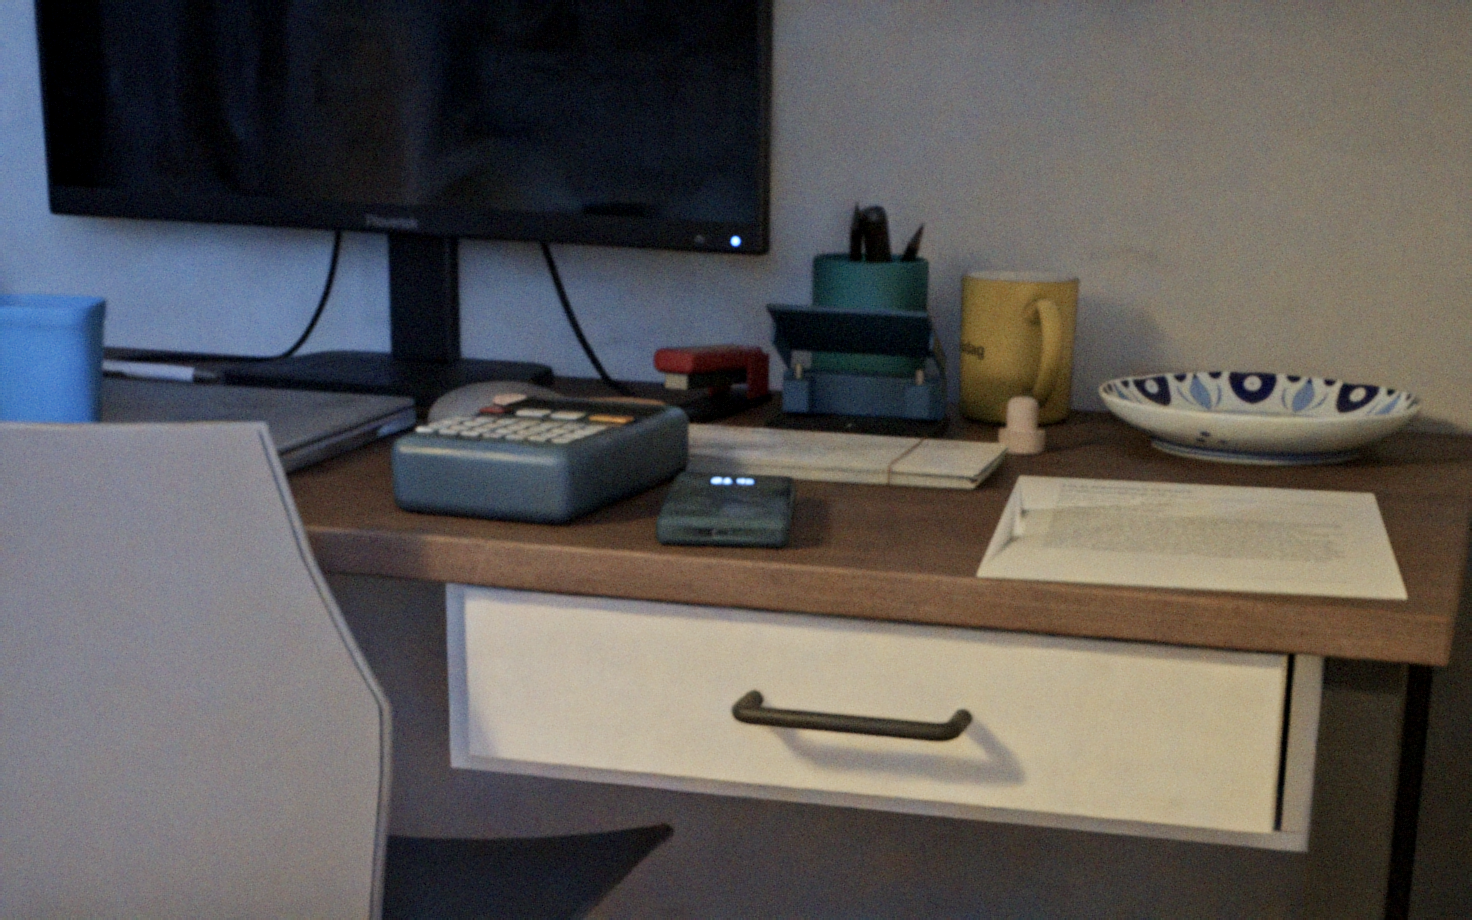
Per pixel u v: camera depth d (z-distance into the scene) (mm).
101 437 1279
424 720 2066
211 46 1814
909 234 1859
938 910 2014
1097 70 1794
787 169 1865
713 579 1328
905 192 1850
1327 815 1322
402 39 1776
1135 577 1306
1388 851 1323
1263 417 1608
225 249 1983
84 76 1846
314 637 1323
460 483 1390
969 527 1424
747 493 1411
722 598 1330
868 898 2024
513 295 1941
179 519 1297
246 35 1804
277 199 1835
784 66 1843
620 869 1677
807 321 1675
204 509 1294
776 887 2040
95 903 1404
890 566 1318
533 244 1925
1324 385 1785
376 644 2055
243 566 1308
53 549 1310
